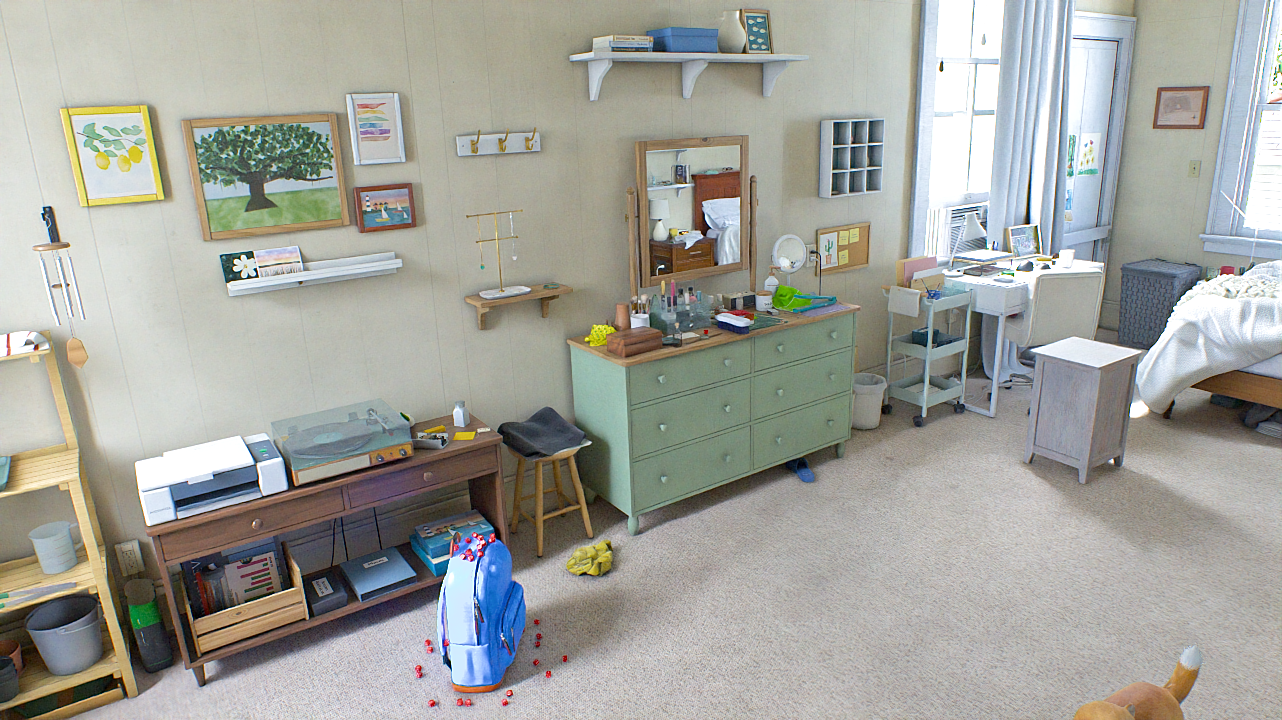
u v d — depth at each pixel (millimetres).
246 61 2641
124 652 2531
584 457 3691
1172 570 3069
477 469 3003
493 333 3390
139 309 2626
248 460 2538
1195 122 5534
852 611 2913
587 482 3716
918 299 4297
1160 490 3704
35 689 2441
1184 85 5556
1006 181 5068
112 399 2638
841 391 4040
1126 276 5793
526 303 3448
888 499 3734
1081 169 5779
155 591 2704
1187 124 5576
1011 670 2568
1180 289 5555
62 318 2507
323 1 2732
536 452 3261
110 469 2680
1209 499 3599
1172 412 4618
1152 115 5770
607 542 3335
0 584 2449
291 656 2766
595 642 2796
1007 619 2826
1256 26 5115
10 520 2543
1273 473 3817
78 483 2355
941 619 2844
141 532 2779
